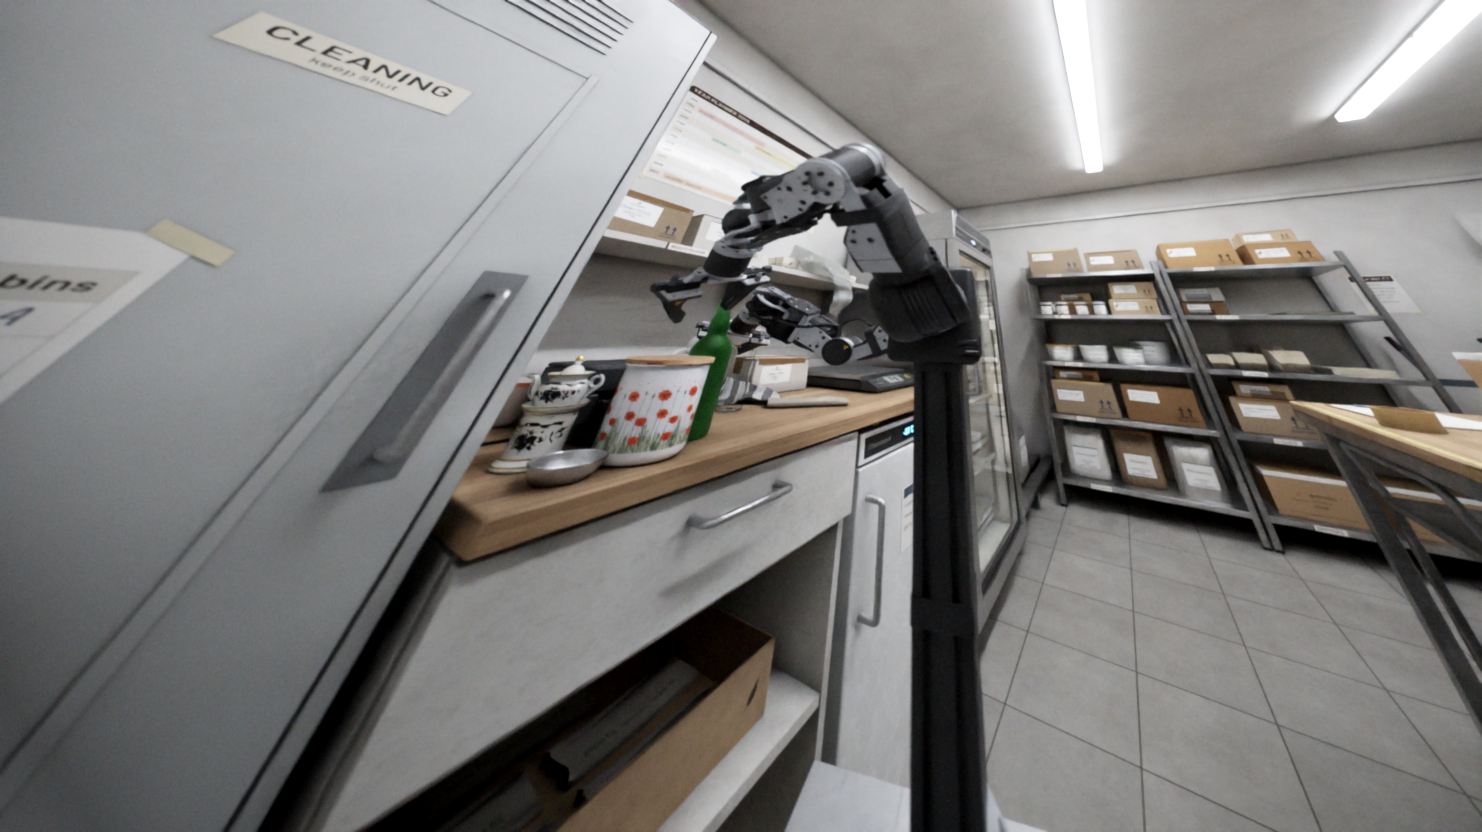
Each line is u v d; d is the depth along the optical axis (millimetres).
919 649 342
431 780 289
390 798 273
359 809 263
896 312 371
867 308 1748
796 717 567
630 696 578
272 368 292
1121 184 3269
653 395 516
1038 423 2661
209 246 283
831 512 697
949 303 373
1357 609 1295
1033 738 848
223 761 244
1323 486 1705
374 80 374
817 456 703
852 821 402
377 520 313
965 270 528
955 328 489
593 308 958
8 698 204
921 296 378
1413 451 694
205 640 248
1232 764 807
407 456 333
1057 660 1056
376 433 323
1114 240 3103
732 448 561
